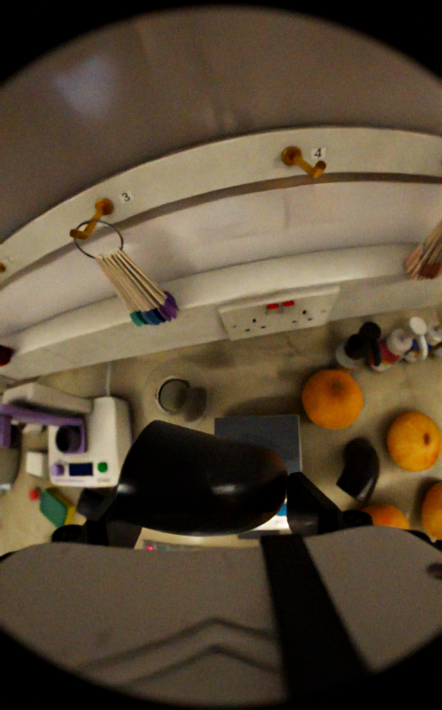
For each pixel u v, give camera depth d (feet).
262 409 1.150
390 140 0.361
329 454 1.003
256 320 0.921
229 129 0.397
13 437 0.689
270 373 1.209
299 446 0.870
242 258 0.831
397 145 0.368
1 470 1.154
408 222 0.650
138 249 0.724
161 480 0.231
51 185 0.434
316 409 0.924
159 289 0.690
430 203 0.552
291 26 0.174
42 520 1.130
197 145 0.413
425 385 0.997
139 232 0.658
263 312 0.866
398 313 1.169
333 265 0.769
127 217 0.561
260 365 1.236
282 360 1.221
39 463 1.184
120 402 1.188
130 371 1.390
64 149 0.360
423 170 0.417
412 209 0.592
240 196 0.582
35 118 0.265
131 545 0.261
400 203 0.577
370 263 0.743
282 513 0.759
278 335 1.277
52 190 0.448
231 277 0.836
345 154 0.420
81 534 0.181
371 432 0.992
